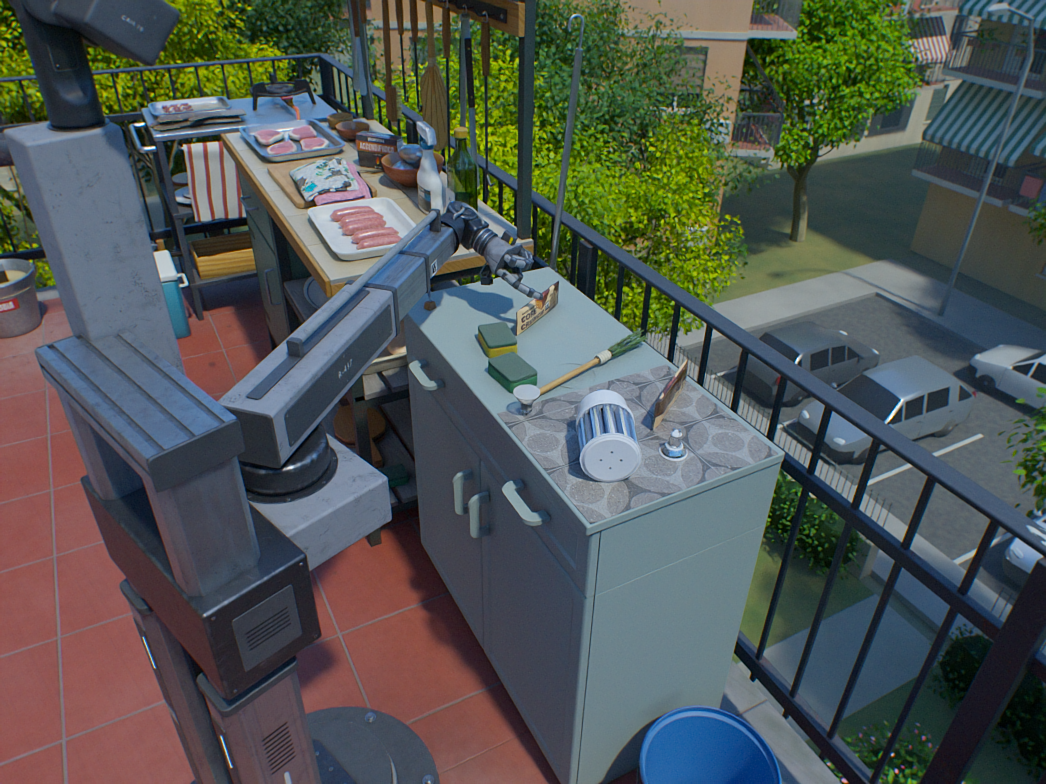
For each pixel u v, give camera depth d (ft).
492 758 5.993
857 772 5.187
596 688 4.988
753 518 4.866
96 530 7.925
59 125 3.099
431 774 5.720
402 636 6.918
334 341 4.039
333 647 6.807
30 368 10.382
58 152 3.060
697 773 5.769
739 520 4.799
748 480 4.623
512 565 5.437
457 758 5.987
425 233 5.363
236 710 3.606
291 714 3.924
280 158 8.412
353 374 4.209
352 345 4.139
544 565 4.901
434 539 7.171
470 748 6.057
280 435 3.599
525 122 6.294
